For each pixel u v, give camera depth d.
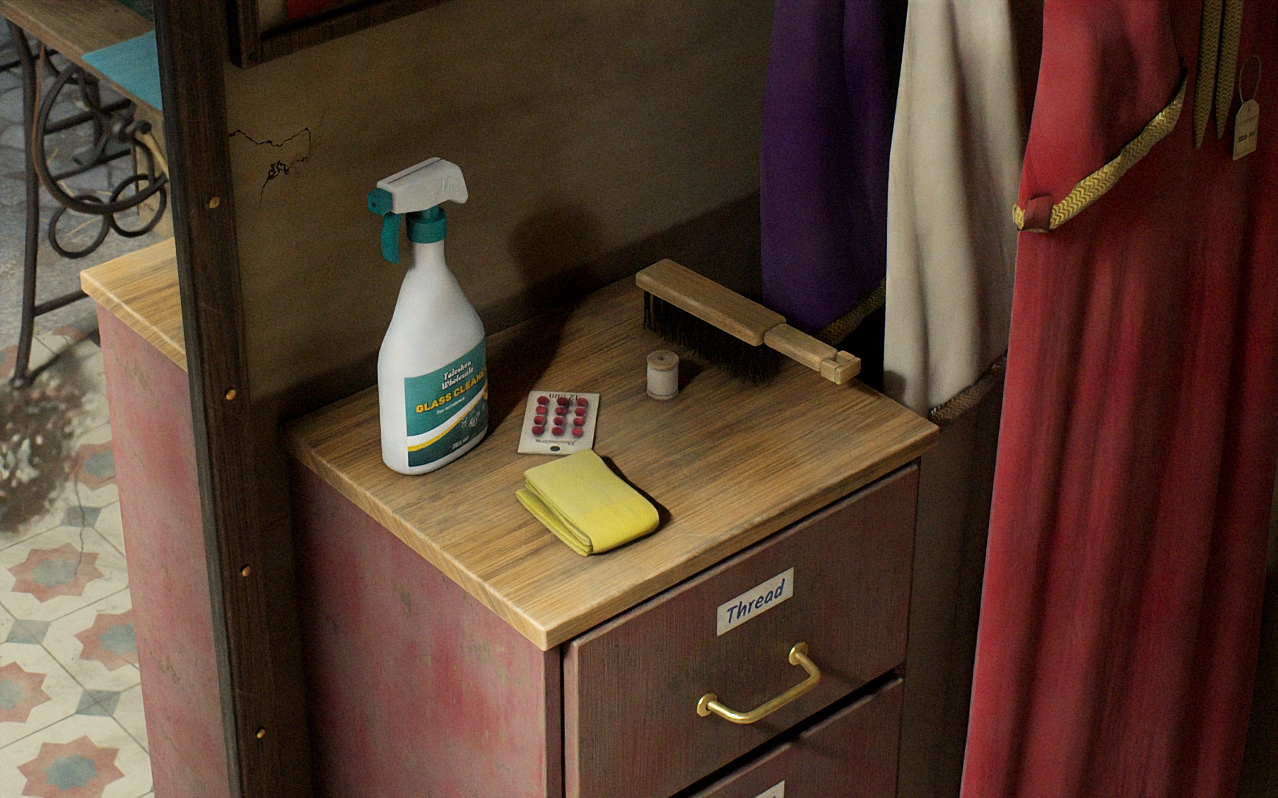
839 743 2.198
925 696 2.424
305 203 2.103
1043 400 2.128
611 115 2.290
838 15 2.198
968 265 2.166
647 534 2.005
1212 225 2.175
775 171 2.244
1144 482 2.244
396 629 2.117
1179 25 2.039
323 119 2.083
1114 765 2.413
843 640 2.144
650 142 2.335
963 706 2.487
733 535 2.003
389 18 2.059
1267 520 2.453
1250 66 2.129
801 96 2.203
